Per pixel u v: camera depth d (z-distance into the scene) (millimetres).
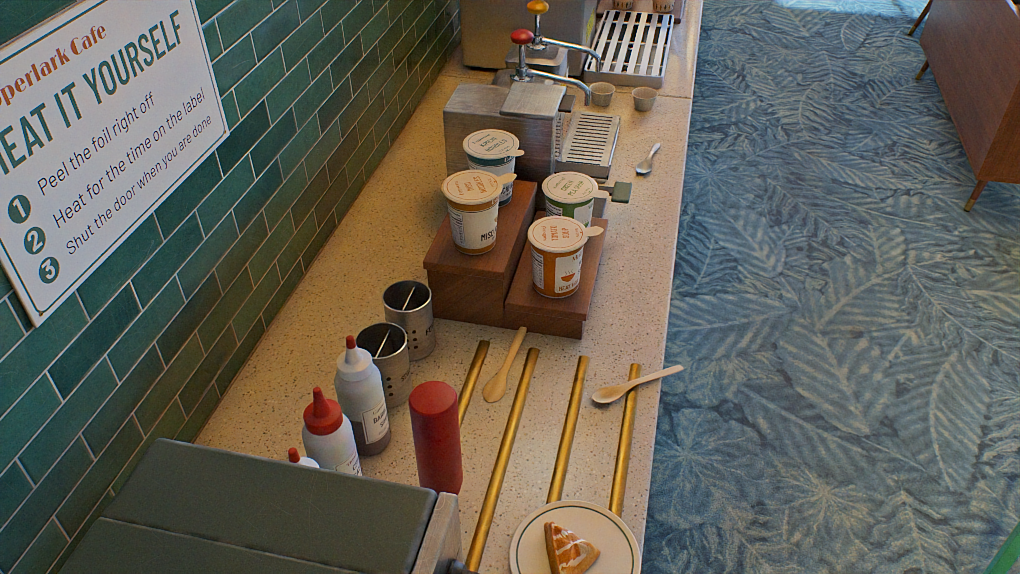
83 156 824
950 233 2992
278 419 1144
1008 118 2796
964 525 2033
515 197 1362
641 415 1142
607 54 2009
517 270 1304
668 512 2072
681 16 2247
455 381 1197
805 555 1973
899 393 2380
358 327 1291
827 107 3769
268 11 1156
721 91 3908
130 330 946
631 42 2077
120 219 894
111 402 930
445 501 695
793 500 2096
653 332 1275
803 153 3449
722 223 3057
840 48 4281
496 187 1191
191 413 1102
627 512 1019
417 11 1787
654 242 1459
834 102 3807
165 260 995
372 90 1590
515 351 1236
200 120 1019
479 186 1195
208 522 679
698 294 2738
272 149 1223
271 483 709
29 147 753
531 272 1300
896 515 2058
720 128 3625
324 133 1398
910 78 3995
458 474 962
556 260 1196
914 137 3544
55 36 766
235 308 1180
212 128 1048
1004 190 3211
